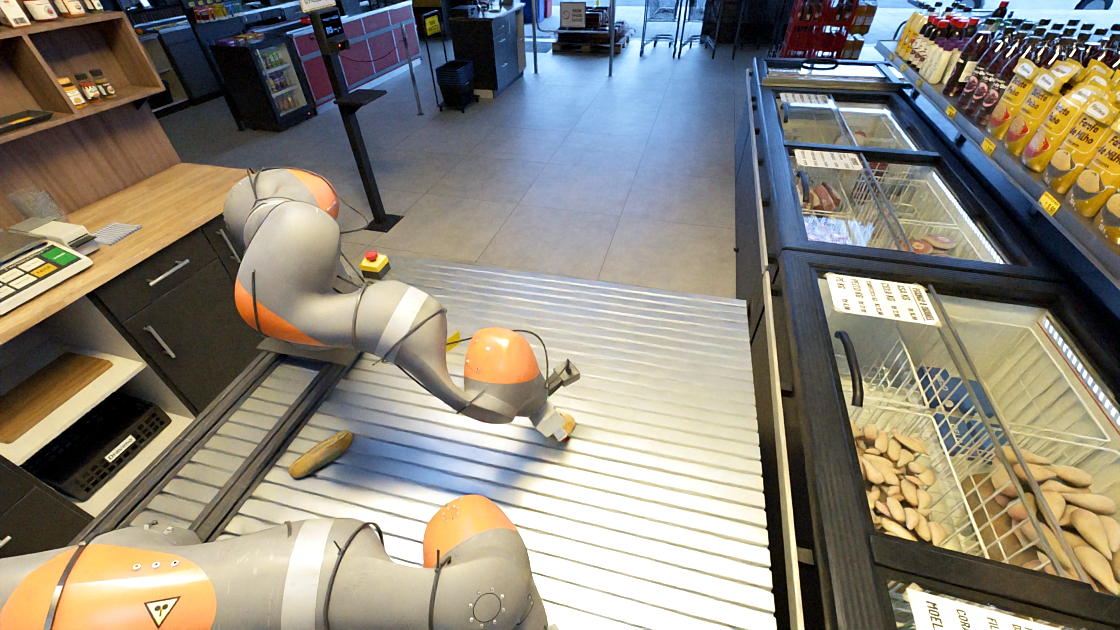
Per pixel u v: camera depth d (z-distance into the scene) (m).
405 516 0.931
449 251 3.285
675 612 0.798
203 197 2.024
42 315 1.456
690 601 0.799
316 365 1.255
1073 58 1.675
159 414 2.004
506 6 6.080
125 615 0.427
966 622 0.827
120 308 1.684
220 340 2.090
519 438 1.060
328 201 1.048
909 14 9.603
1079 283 1.490
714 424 1.084
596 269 3.064
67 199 1.929
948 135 2.426
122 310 1.691
